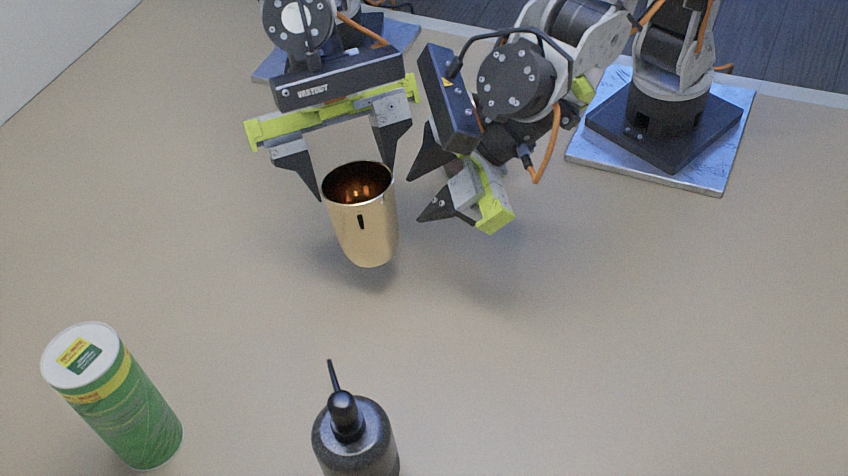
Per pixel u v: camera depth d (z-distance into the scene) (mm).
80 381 645
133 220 1002
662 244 896
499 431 769
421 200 977
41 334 899
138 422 714
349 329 863
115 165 1072
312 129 789
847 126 986
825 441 734
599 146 989
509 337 836
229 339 870
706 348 806
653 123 954
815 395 764
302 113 778
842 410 752
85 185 1052
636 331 826
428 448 764
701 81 925
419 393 804
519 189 973
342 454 668
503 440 762
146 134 1108
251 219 984
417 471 750
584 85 720
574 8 692
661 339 818
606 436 755
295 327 871
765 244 883
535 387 795
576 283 873
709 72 933
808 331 808
